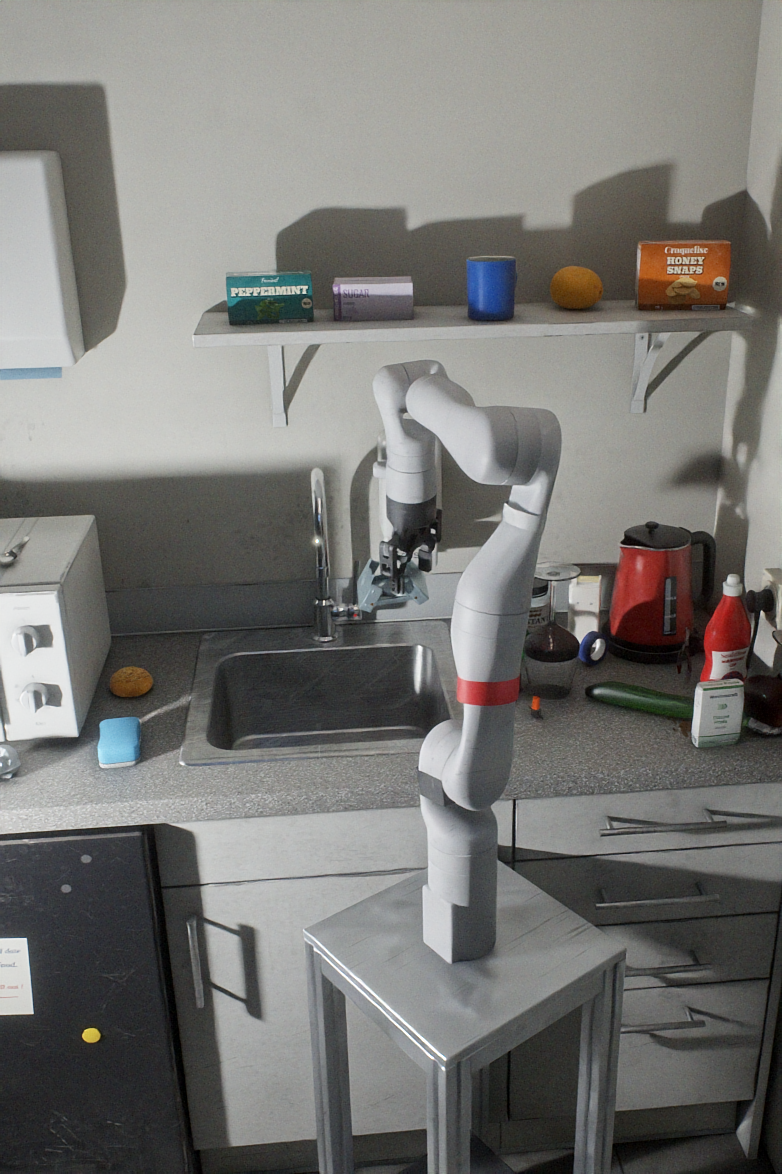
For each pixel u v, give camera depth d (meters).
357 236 1.964
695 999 1.966
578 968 1.522
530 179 1.955
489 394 2.094
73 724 1.798
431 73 1.876
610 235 2.005
